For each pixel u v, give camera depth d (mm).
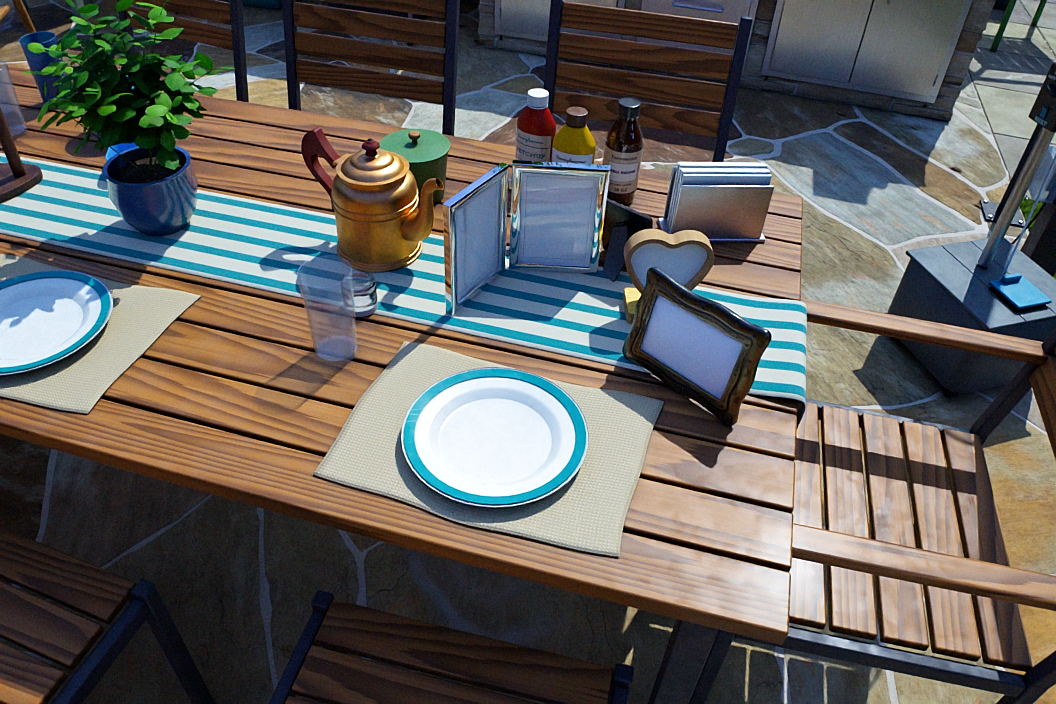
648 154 3269
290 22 2154
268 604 1700
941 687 1619
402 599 1723
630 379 1194
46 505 1857
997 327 2039
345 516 987
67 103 1190
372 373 1178
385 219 1298
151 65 1254
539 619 1703
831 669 1642
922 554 1076
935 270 2215
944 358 2205
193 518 1851
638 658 1646
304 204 1512
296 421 1100
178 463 1035
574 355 1225
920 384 2309
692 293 1111
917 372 2348
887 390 2284
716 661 1318
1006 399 1490
